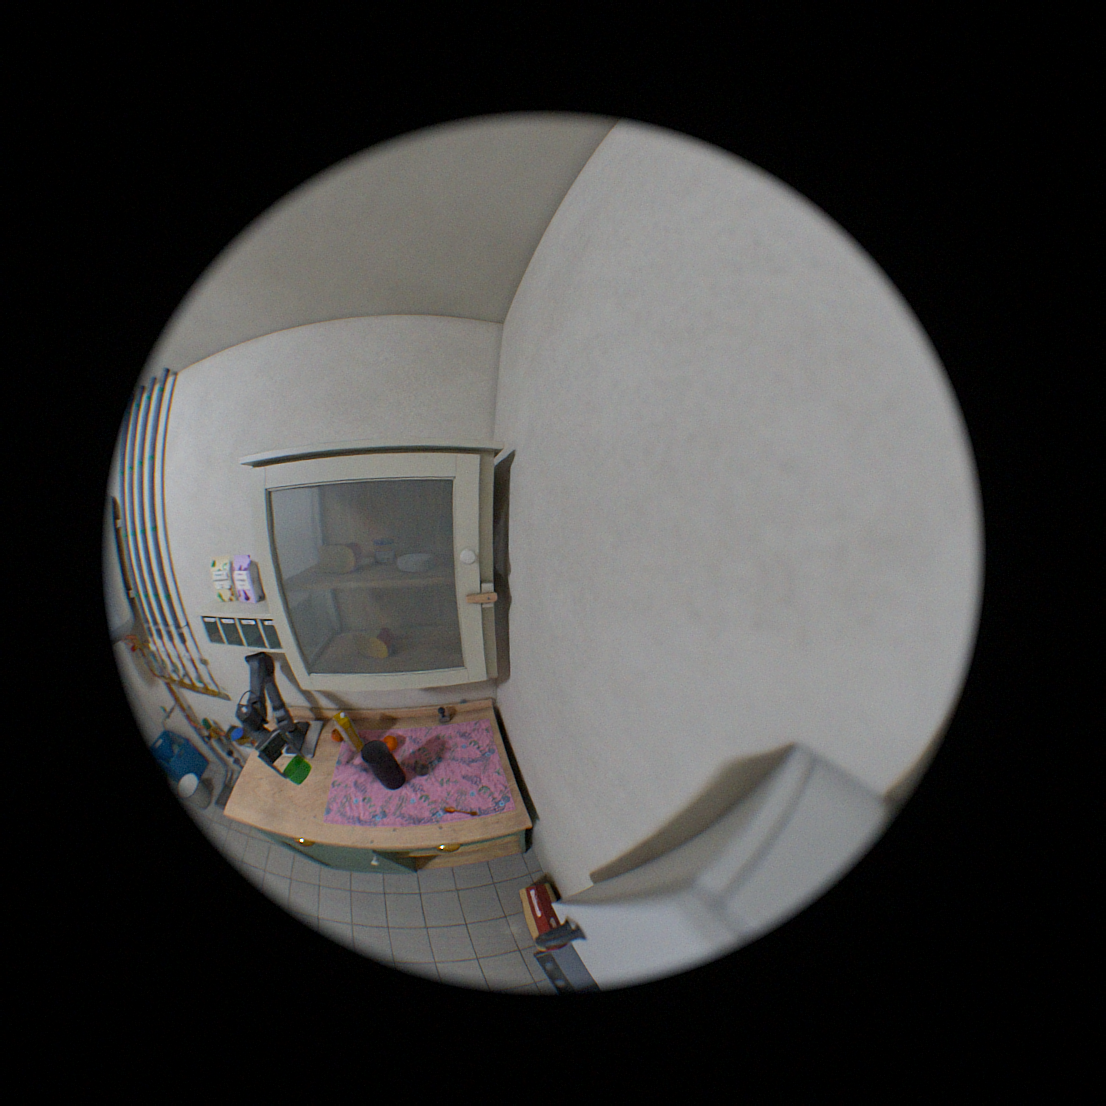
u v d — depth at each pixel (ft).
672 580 0.461
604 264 0.460
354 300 1.164
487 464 1.583
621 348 0.512
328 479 1.124
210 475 1.040
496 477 2.305
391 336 1.695
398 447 1.275
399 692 2.653
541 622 1.239
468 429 2.347
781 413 0.211
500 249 1.000
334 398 1.656
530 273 1.166
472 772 2.061
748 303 0.178
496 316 1.963
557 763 1.100
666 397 0.418
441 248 0.885
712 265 0.189
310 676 1.257
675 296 0.302
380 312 1.491
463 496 1.512
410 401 2.024
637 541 0.561
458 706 2.977
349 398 1.734
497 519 2.297
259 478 0.875
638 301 0.402
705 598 0.383
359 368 1.674
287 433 1.504
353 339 1.518
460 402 2.234
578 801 0.842
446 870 1.621
